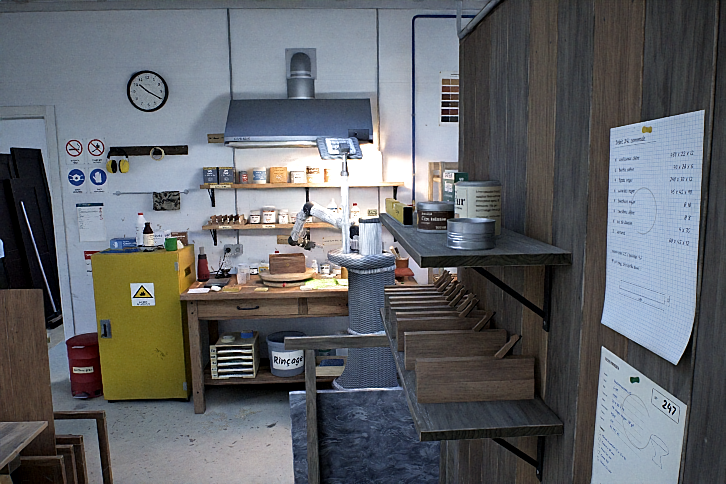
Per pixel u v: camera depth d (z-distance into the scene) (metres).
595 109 0.841
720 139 0.564
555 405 1.022
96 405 3.813
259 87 4.016
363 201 4.188
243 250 4.183
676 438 0.648
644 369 0.719
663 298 0.674
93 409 3.748
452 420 1.002
